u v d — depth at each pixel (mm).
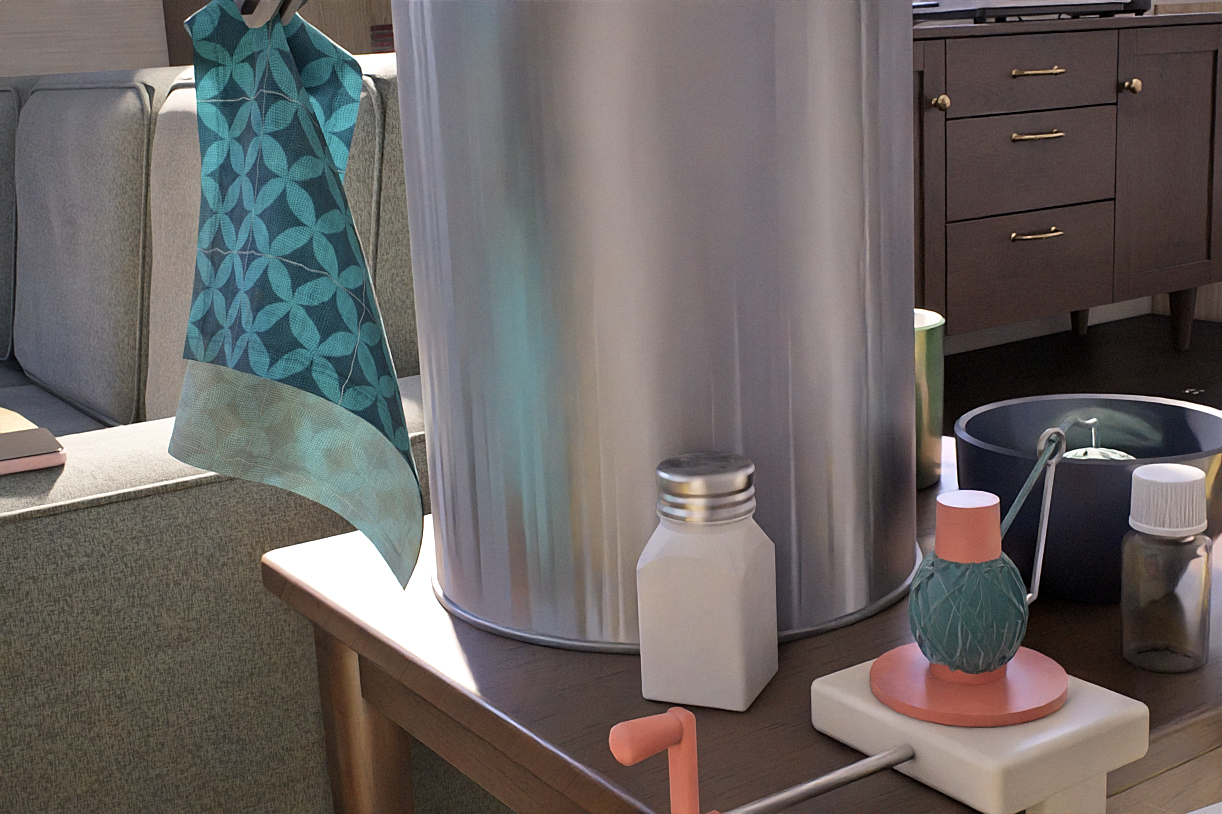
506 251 664
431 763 974
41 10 2645
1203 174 3728
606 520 673
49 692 833
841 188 663
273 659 903
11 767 828
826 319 669
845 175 663
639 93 629
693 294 647
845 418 685
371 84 1107
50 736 837
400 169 1094
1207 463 671
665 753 585
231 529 881
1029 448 789
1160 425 770
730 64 629
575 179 642
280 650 905
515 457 686
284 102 589
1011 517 595
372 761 849
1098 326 4244
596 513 674
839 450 686
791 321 660
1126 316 4335
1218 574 742
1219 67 3685
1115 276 3596
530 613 700
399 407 608
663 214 639
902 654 597
